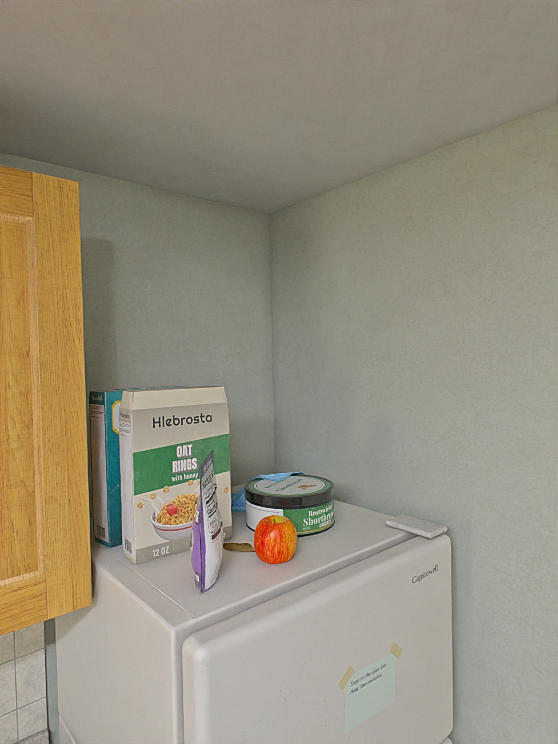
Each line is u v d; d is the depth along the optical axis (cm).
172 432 85.9
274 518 83.3
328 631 71.8
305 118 88.8
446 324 103.2
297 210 137.0
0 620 72.3
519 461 92.6
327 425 130.9
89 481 112.4
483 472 98.1
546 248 87.6
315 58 71.1
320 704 70.9
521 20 63.9
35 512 76.1
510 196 92.2
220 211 135.1
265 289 145.6
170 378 125.6
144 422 83.0
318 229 131.0
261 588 73.1
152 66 72.2
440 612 91.4
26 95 79.3
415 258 108.4
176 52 69.0
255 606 70.5
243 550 87.6
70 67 72.0
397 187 111.4
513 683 94.9
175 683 62.9
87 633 87.6
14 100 80.7
